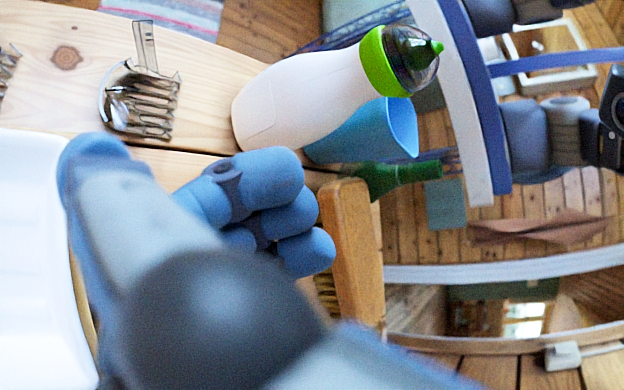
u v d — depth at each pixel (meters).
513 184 1.221
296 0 1.370
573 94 0.945
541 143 0.342
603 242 0.821
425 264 1.523
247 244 0.065
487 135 0.366
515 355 0.370
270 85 0.145
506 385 0.285
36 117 0.055
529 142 0.343
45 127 0.062
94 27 0.079
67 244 0.053
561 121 0.299
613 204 0.780
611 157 0.205
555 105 0.309
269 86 0.145
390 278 1.624
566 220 0.895
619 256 0.707
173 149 0.147
